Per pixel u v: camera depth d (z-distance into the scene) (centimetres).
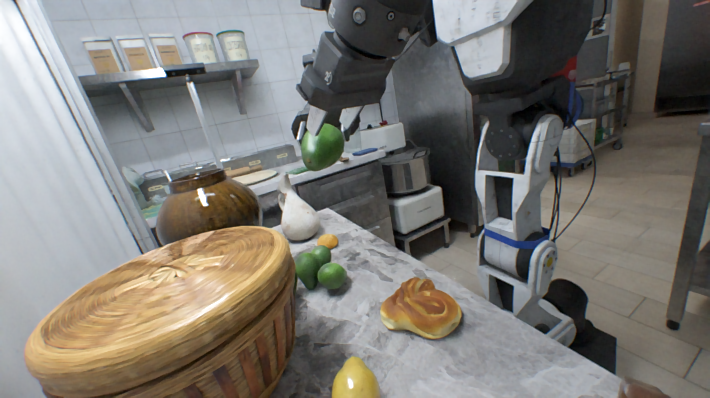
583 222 203.7
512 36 54.8
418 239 228.5
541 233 76.4
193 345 29.3
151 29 149.6
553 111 66.6
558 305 95.3
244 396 36.8
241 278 35.7
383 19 24.3
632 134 399.1
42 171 60.0
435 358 45.0
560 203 239.5
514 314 81.5
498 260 80.4
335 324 56.7
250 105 180.5
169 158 164.3
